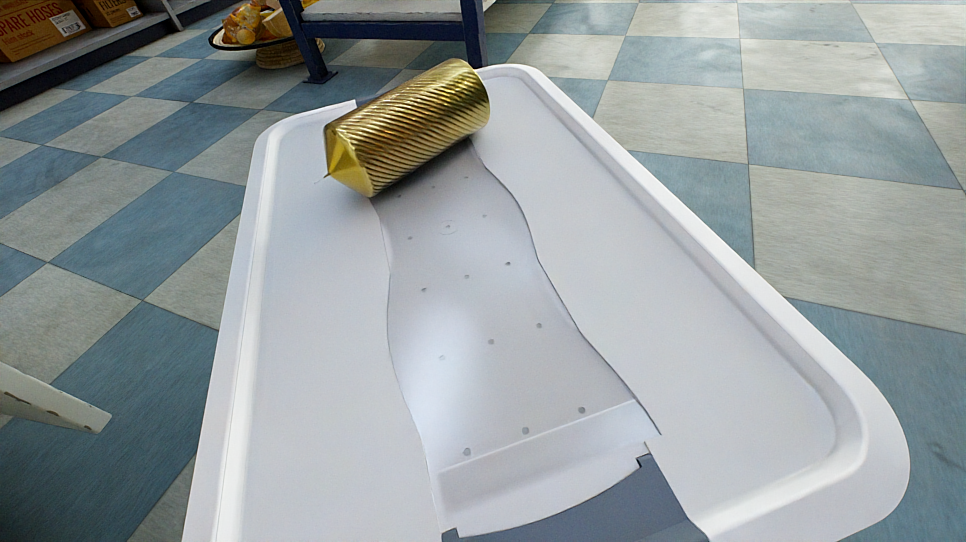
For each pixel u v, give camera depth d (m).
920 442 0.387
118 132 1.120
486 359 0.226
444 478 0.184
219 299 0.632
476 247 0.289
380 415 0.207
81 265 0.732
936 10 1.044
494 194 0.328
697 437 0.181
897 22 1.020
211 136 1.029
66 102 1.346
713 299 0.230
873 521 0.149
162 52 1.608
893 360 0.444
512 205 0.317
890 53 0.914
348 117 0.301
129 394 0.532
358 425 0.205
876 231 0.570
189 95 1.246
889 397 0.419
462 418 0.203
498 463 0.186
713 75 0.937
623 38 1.145
